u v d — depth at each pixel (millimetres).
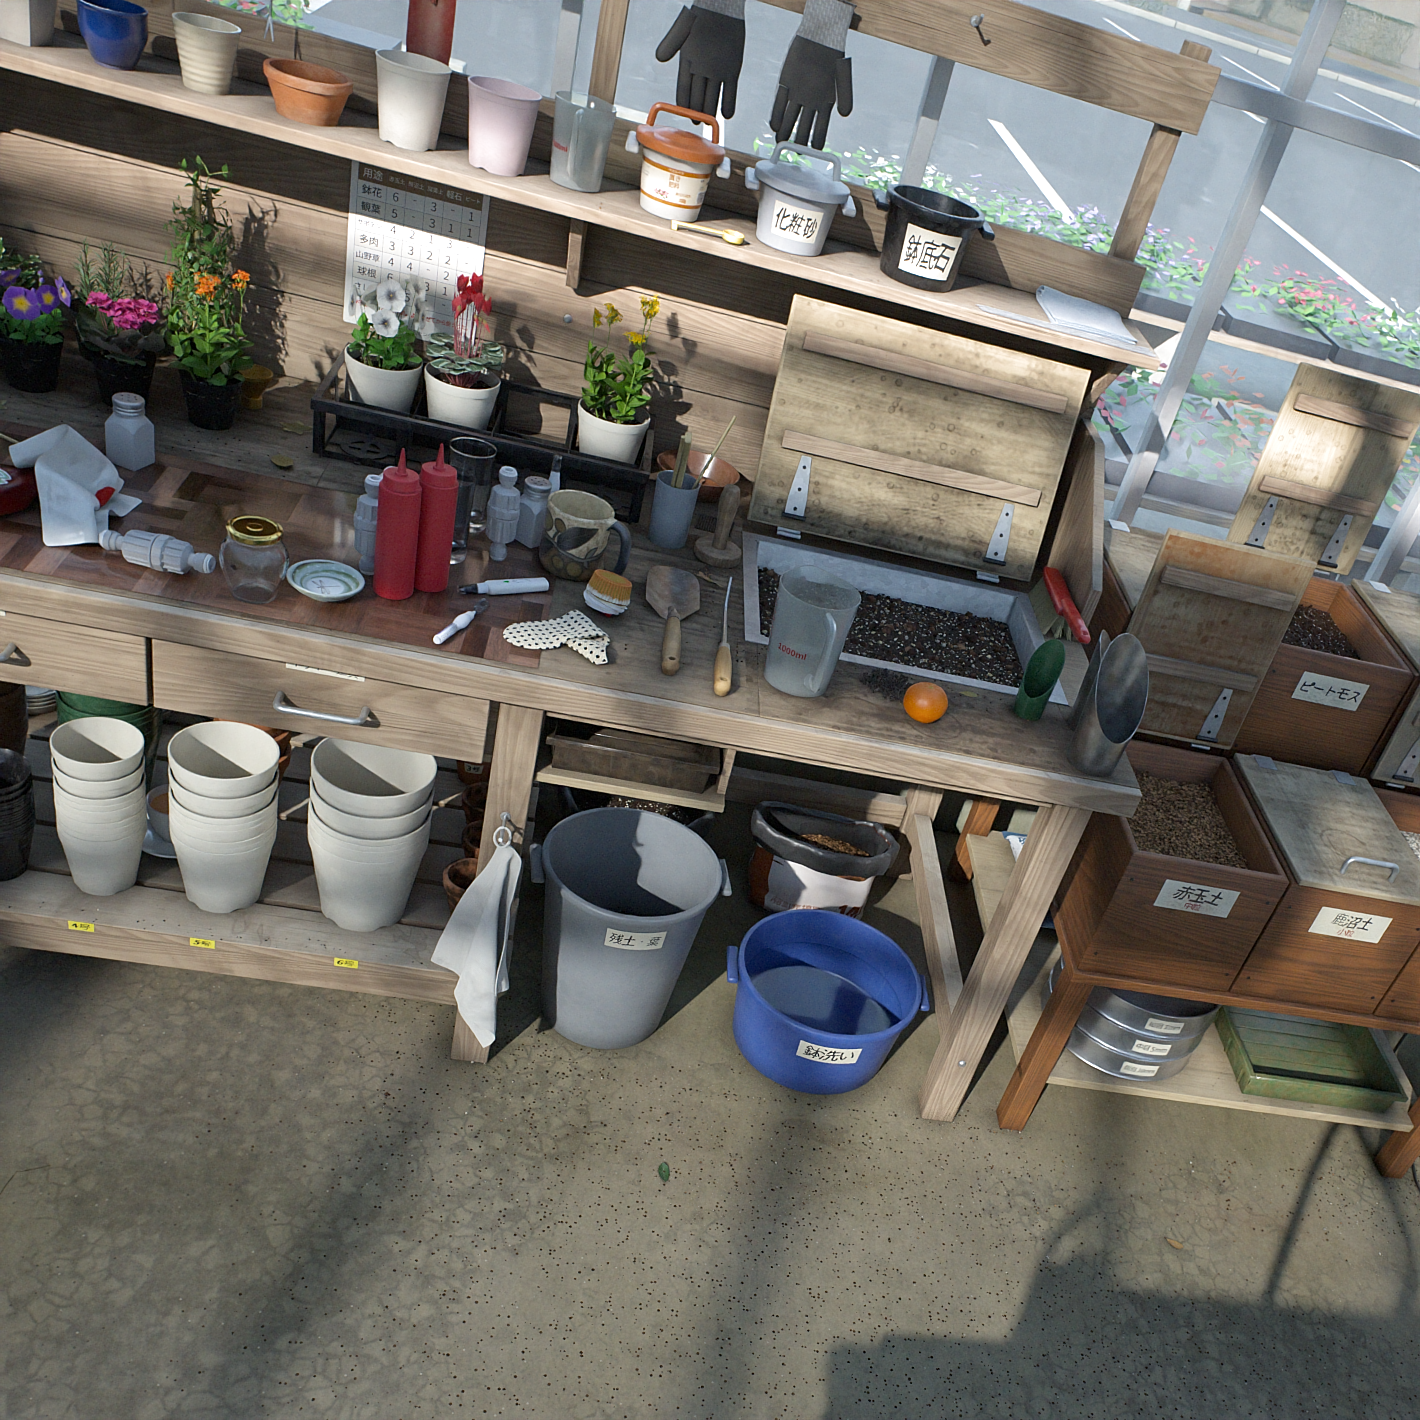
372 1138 2180
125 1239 1938
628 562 2180
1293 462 2636
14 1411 1722
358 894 2179
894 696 2069
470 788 2478
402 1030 2367
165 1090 2146
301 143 1989
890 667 2139
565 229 2271
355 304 2181
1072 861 2442
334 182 2201
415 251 2269
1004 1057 2726
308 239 2248
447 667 1824
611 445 2338
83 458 1829
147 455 1998
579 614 1980
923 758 1974
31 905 2100
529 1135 2266
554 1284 2065
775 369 2438
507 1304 2019
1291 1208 2612
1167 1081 2587
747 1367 2044
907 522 2408
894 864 3068
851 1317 2160
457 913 2135
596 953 2294
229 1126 2126
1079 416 2535
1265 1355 2322
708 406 2467
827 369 2288
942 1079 2477
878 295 2184
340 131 2035
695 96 2148
